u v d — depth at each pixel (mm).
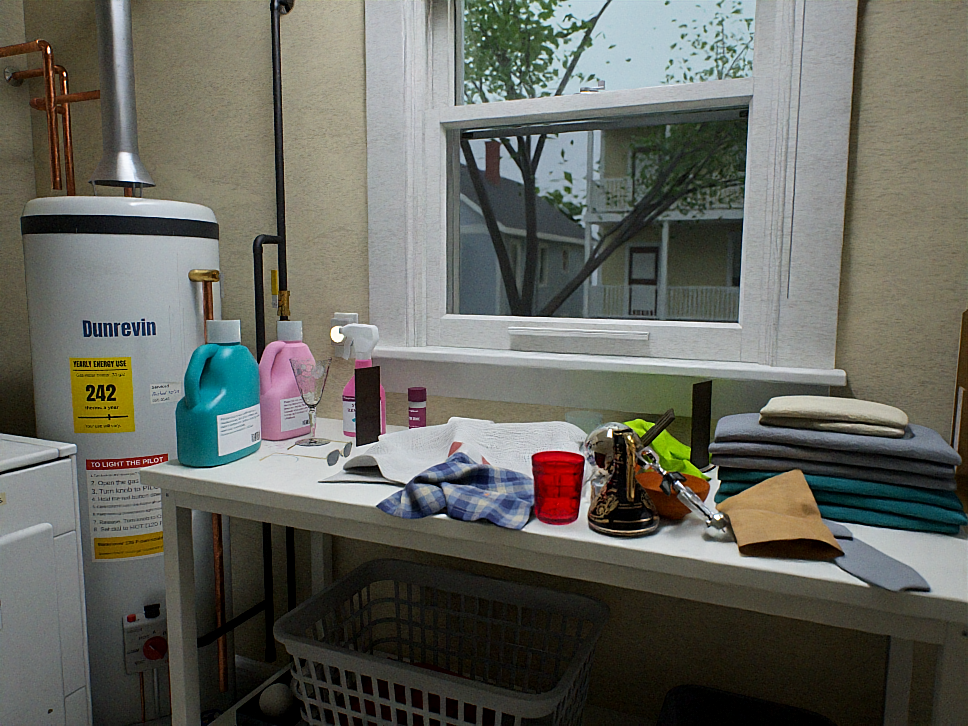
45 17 2142
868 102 1312
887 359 1345
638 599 1593
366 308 1797
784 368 1385
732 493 1184
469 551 1145
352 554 1898
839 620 933
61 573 1491
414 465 1380
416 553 1816
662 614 1574
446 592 1672
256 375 1504
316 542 1860
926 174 1288
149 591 1676
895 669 1338
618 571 1048
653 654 1592
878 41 1295
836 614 934
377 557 1867
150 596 1678
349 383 1659
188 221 1665
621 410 1546
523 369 1627
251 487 1278
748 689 1516
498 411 1681
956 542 1028
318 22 1763
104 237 1558
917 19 1268
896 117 1297
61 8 2111
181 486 1347
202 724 1714
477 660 1637
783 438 1143
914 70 1278
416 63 1674
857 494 1112
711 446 1182
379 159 1713
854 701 1434
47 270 1574
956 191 1273
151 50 1989
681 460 1324
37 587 1409
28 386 2254
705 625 1538
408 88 1667
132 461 1627
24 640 1391
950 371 1306
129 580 1656
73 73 2120
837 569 932
